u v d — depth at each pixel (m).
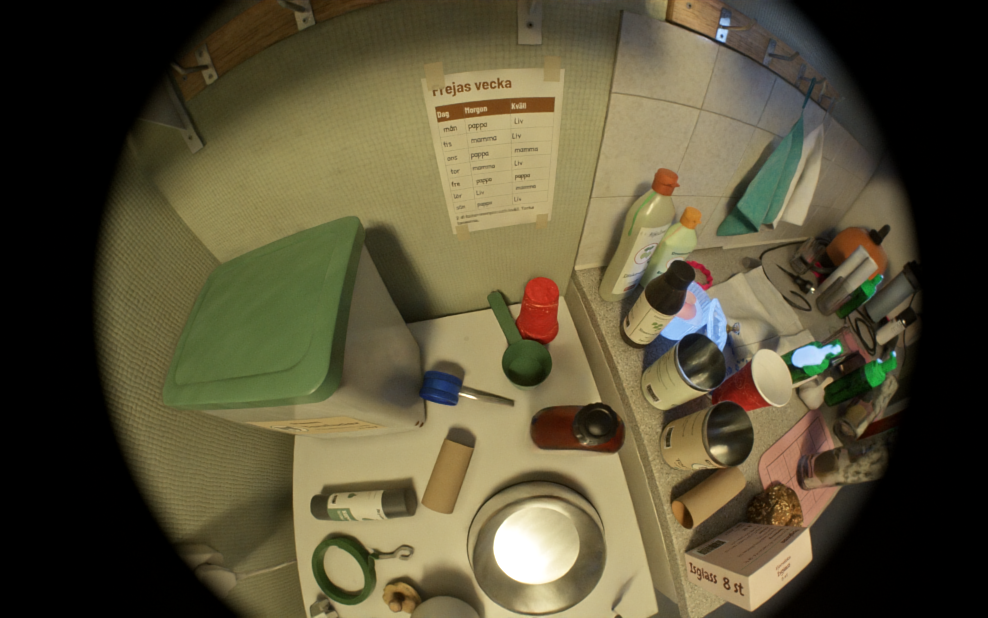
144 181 0.109
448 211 0.323
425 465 0.320
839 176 0.315
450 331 0.452
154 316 0.141
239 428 0.250
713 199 0.368
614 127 0.253
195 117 0.113
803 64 0.129
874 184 0.296
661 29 0.152
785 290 0.419
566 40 0.173
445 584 0.216
